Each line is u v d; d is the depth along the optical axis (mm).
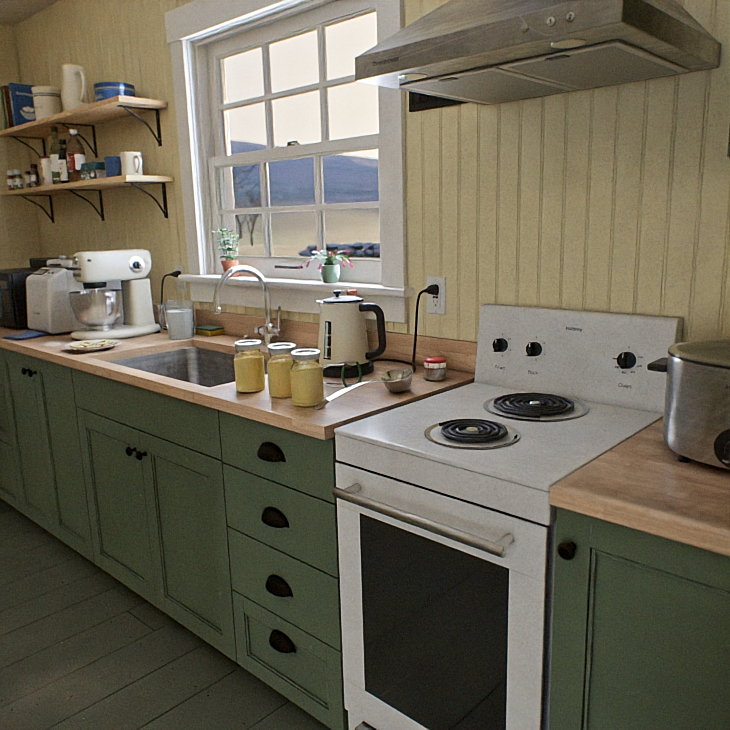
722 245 1461
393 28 1932
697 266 1502
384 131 2018
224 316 2738
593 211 1642
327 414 1568
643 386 1553
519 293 1820
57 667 2124
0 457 3137
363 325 1962
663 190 1524
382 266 2115
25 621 2378
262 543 1763
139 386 2024
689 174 1481
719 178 1442
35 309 2892
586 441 1350
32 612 2433
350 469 1463
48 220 3778
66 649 2214
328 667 1657
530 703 1236
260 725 1855
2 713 1927
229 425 1773
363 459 1436
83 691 2010
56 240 3752
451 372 1963
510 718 1275
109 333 2667
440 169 1926
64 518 2715
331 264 2270
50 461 2692
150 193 3003
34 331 2879
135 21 2854
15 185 3516
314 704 1725
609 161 1595
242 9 2348
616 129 1573
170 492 2072
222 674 2069
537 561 1172
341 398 1706
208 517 1942
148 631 2300
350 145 2204
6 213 3746
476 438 1361
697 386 1151
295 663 1766
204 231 2792
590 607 1129
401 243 2047
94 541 2524
